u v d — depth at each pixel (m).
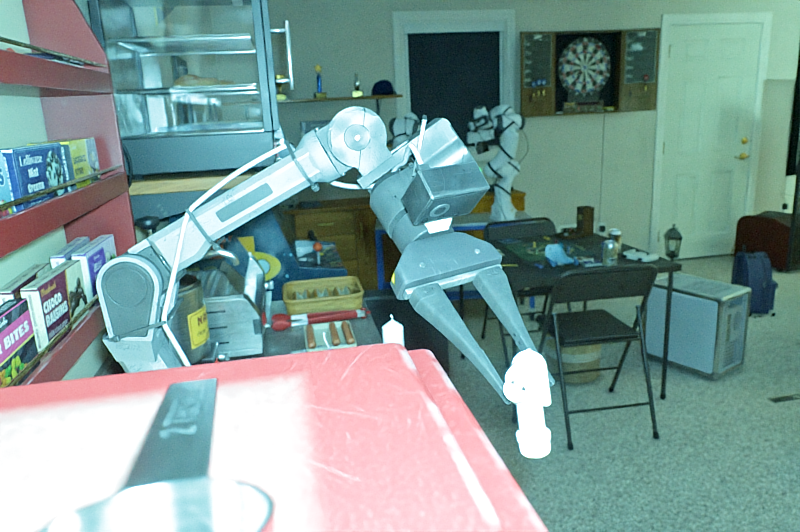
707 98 5.308
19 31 0.988
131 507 0.121
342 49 4.633
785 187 5.663
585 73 5.000
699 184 5.488
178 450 0.146
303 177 0.616
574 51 4.940
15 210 0.737
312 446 0.186
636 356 3.607
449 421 0.221
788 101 5.461
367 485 0.166
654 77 5.009
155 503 0.124
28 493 0.170
